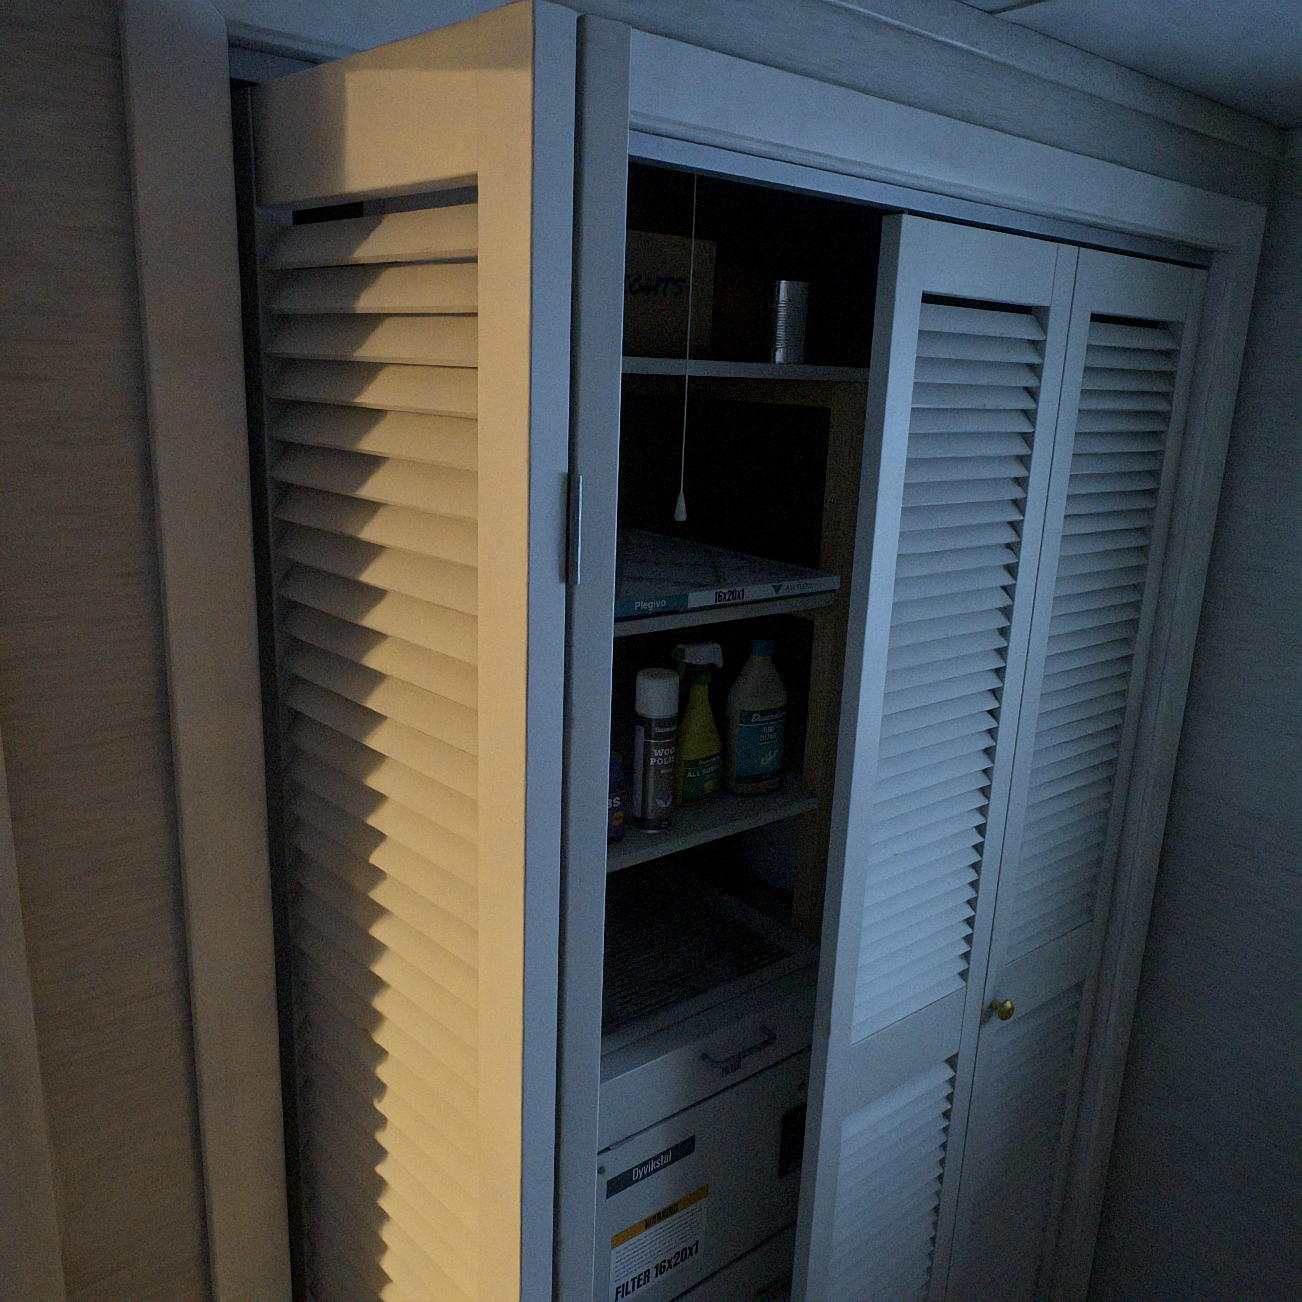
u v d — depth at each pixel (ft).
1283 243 5.281
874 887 4.666
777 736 5.491
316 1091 2.967
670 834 5.006
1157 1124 6.375
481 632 2.059
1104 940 6.128
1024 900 5.476
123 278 2.288
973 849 5.095
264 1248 2.965
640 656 7.312
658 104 2.966
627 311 4.435
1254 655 5.624
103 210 2.239
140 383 2.352
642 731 4.896
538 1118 2.246
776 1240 5.516
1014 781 5.121
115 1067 2.644
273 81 2.306
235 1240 2.898
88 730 2.438
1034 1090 6.000
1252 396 5.476
